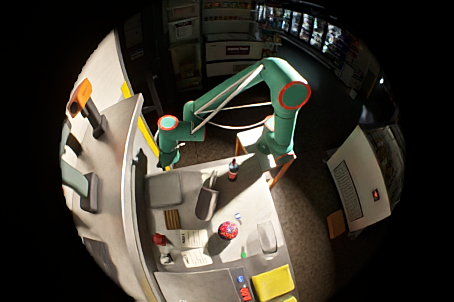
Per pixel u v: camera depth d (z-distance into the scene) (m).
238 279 0.398
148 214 0.554
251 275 0.446
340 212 1.340
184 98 2.299
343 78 3.221
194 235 0.530
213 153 1.784
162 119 0.529
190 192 0.625
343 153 1.309
